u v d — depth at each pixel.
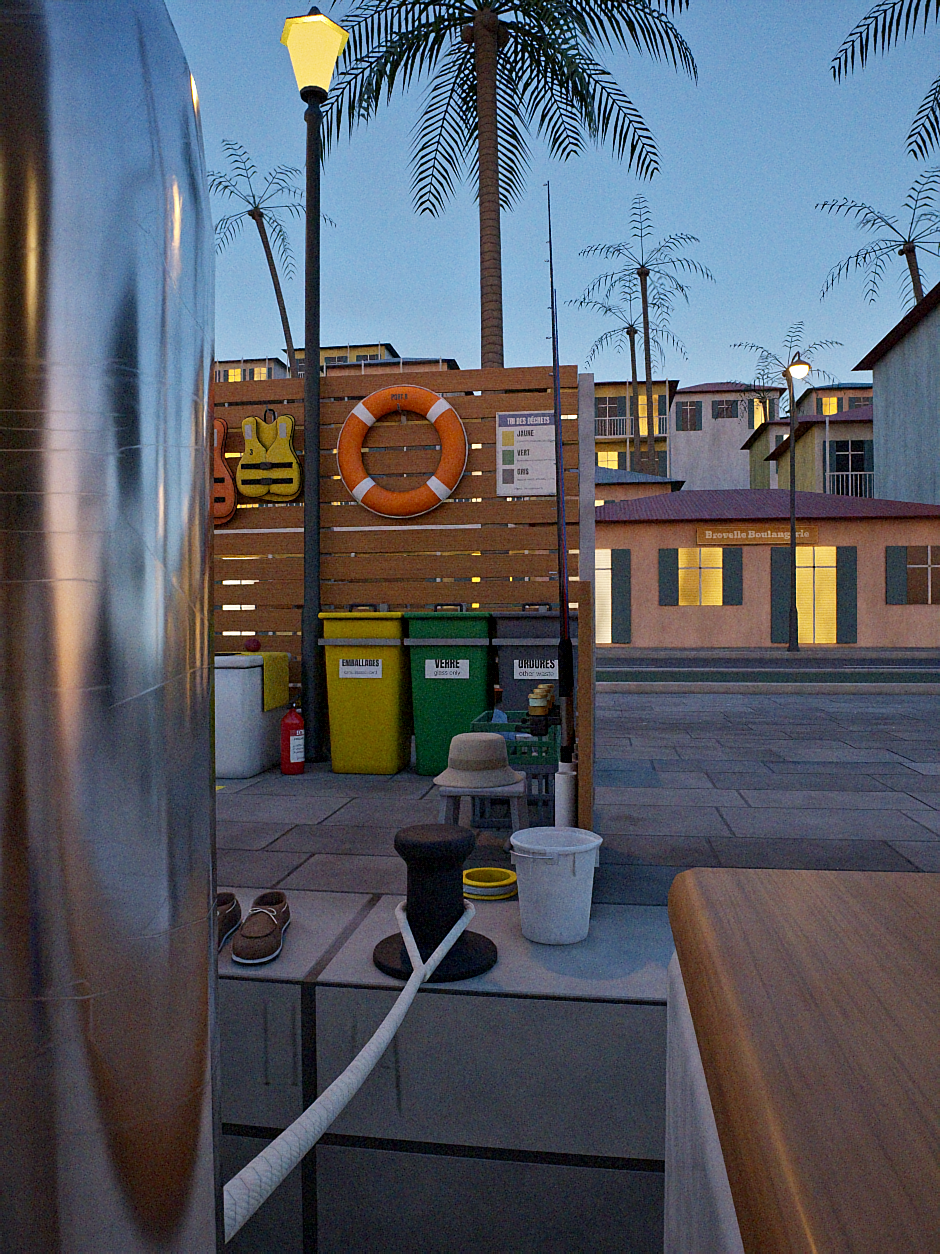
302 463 4.542
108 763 0.075
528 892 1.899
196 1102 0.082
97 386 0.074
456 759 2.604
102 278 0.074
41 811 0.073
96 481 0.074
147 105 0.077
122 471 0.075
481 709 3.953
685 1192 0.194
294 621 4.552
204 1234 0.082
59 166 0.073
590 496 4.340
